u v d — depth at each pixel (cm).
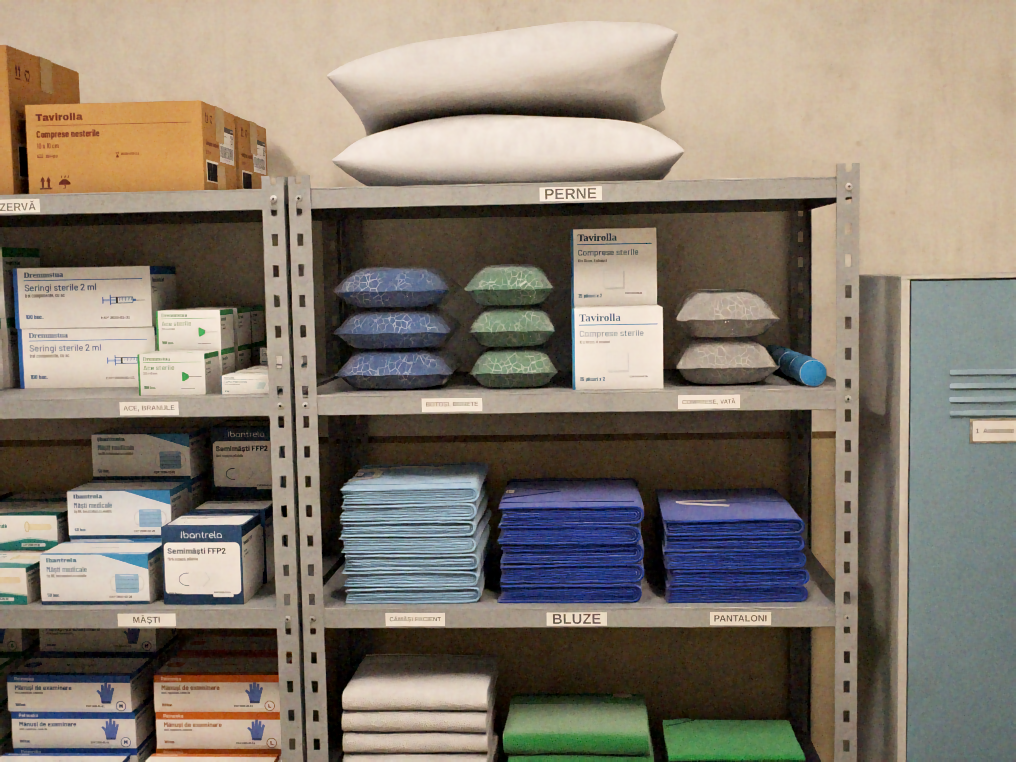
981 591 207.3
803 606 210.6
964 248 251.7
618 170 211.1
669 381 225.4
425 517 215.5
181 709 235.7
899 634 208.5
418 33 254.0
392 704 218.2
